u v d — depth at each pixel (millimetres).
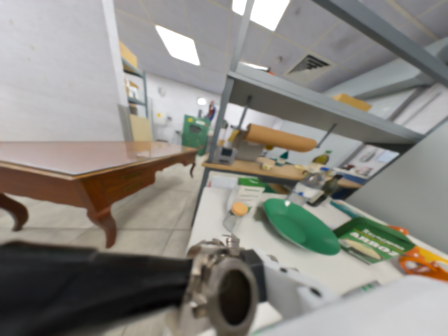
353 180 956
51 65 932
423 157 504
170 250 660
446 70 433
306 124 718
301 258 255
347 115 475
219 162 559
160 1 1135
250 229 310
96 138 1288
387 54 1183
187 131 3105
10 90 986
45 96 1035
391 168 584
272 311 163
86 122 1188
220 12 1119
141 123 1587
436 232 435
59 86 1009
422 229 463
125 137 1318
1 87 970
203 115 3502
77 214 761
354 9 313
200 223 294
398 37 359
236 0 997
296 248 279
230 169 542
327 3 305
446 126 471
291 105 478
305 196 444
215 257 62
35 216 691
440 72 434
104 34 874
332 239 276
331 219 454
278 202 424
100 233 673
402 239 233
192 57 1886
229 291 50
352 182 864
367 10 317
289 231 329
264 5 990
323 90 2031
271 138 558
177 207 1033
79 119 1166
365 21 330
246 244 261
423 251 362
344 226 314
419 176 501
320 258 266
